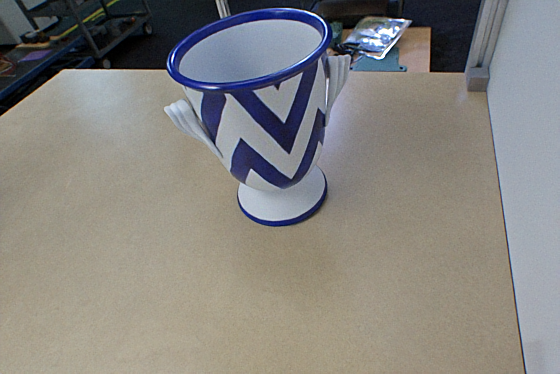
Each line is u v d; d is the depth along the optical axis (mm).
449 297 455
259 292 504
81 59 2628
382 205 576
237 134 429
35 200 731
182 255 571
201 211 632
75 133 892
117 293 541
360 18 2425
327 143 706
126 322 504
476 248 496
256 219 584
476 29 716
